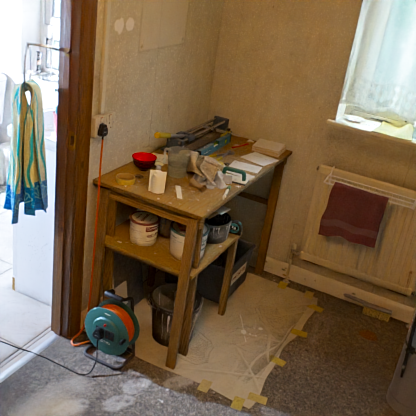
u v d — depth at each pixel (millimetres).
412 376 2667
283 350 3065
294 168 3468
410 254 3258
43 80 4092
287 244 3650
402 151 3159
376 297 3485
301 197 3507
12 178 2579
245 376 2845
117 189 2643
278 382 2841
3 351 2787
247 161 3157
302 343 3139
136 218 2801
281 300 3481
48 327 2989
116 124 2744
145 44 2758
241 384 2793
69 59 2372
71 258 2749
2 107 4279
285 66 3297
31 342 2869
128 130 2853
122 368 2788
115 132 2757
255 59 3363
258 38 3316
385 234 3285
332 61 3173
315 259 3526
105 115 2583
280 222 3623
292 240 3625
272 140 3474
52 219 2928
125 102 2756
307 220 3479
